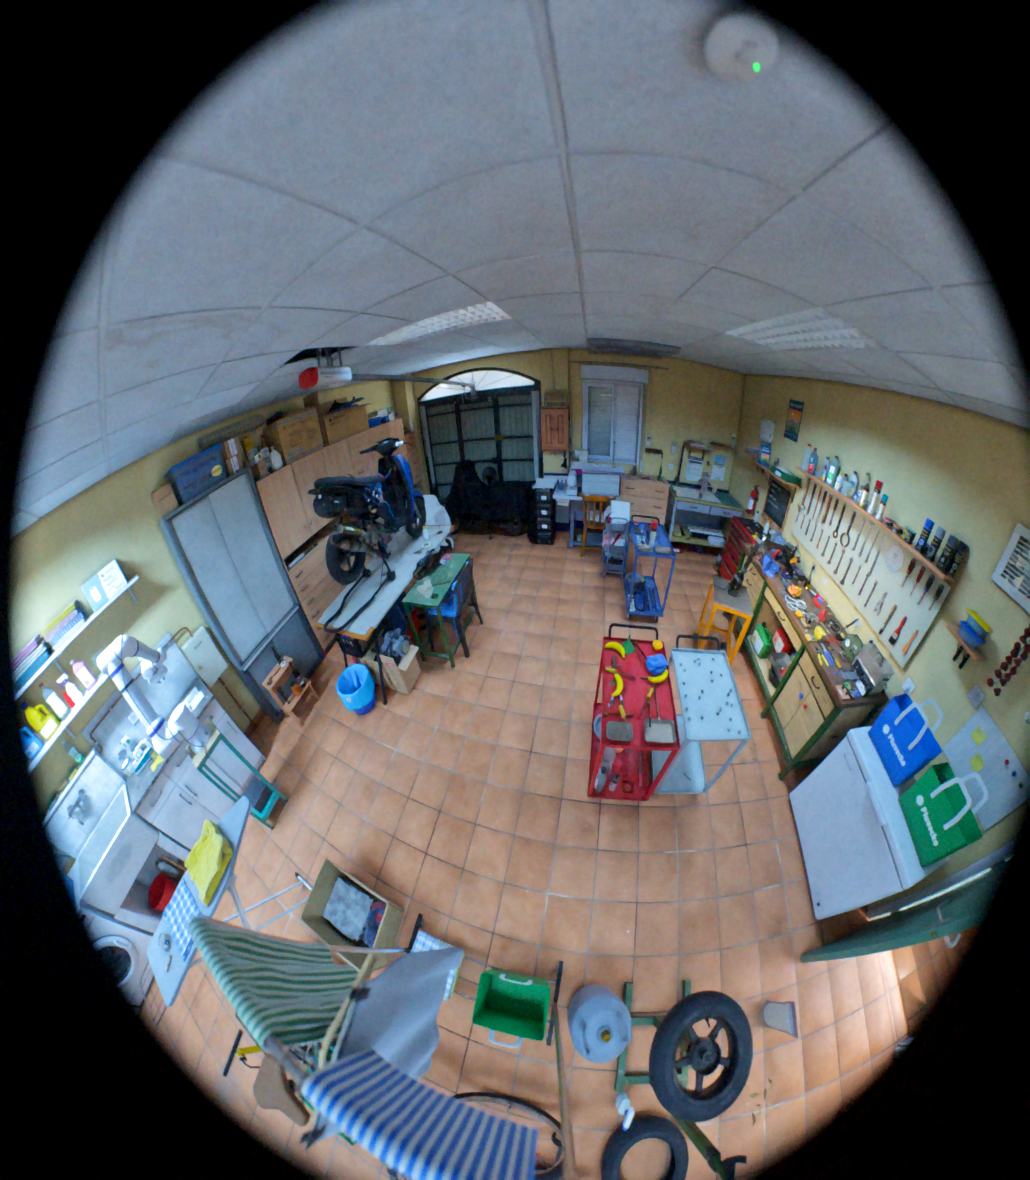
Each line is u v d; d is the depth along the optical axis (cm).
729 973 75.0
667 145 22.7
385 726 228.2
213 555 143.1
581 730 224.8
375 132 17.0
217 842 60.7
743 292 77.2
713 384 328.9
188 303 23.9
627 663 173.7
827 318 60.1
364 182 27.3
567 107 18.5
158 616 103.3
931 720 55.1
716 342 183.0
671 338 213.8
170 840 65.2
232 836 69.0
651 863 140.4
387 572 261.7
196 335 36.8
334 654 295.3
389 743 215.7
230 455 149.2
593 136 24.6
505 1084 49.4
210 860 54.3
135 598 81.4
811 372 149.4
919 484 69.8
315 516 263.5
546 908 127.5
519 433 449.3
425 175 31.7
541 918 123.0
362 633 207.8
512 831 166.7
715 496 383.7
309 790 170.9
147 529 89.3
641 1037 62.8
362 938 97.9
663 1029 43.3
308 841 139.5
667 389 355.1
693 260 67.9
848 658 128.4
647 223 52.5
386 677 251.4
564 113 19.8
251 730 199.5
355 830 155.5
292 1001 18.8
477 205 47.0
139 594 85.0
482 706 247.2
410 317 134.0
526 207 50.2
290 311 65.1
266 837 129.8
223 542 152.5
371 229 44.7
